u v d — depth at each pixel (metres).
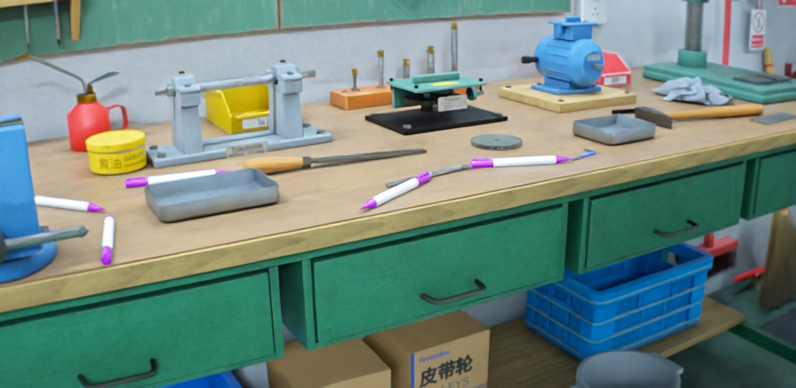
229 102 1.493
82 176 1.123
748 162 1.383
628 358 1.618
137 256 0.822
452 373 1.618
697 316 1.942
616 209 1.192
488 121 1.393
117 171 1.121
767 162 1.381
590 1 1.878
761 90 1.571
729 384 1.981
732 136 1.303
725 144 1.258
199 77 1.493
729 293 2.530
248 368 1.721
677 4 2.088
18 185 0.690
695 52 1.825
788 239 2.394
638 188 1.211
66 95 1.372
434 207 0.985
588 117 1.446
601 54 1.529
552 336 1.885
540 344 1.903
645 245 1.253
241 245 0.868
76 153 1.257
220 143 1.237
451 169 1.103
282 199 1.003
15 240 0.670
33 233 0.703
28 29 1.242
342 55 1.631
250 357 0.942
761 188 1.392
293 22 1.524
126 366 0.863
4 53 1.265
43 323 0.801
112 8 1.342
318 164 1.159
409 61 1.603
